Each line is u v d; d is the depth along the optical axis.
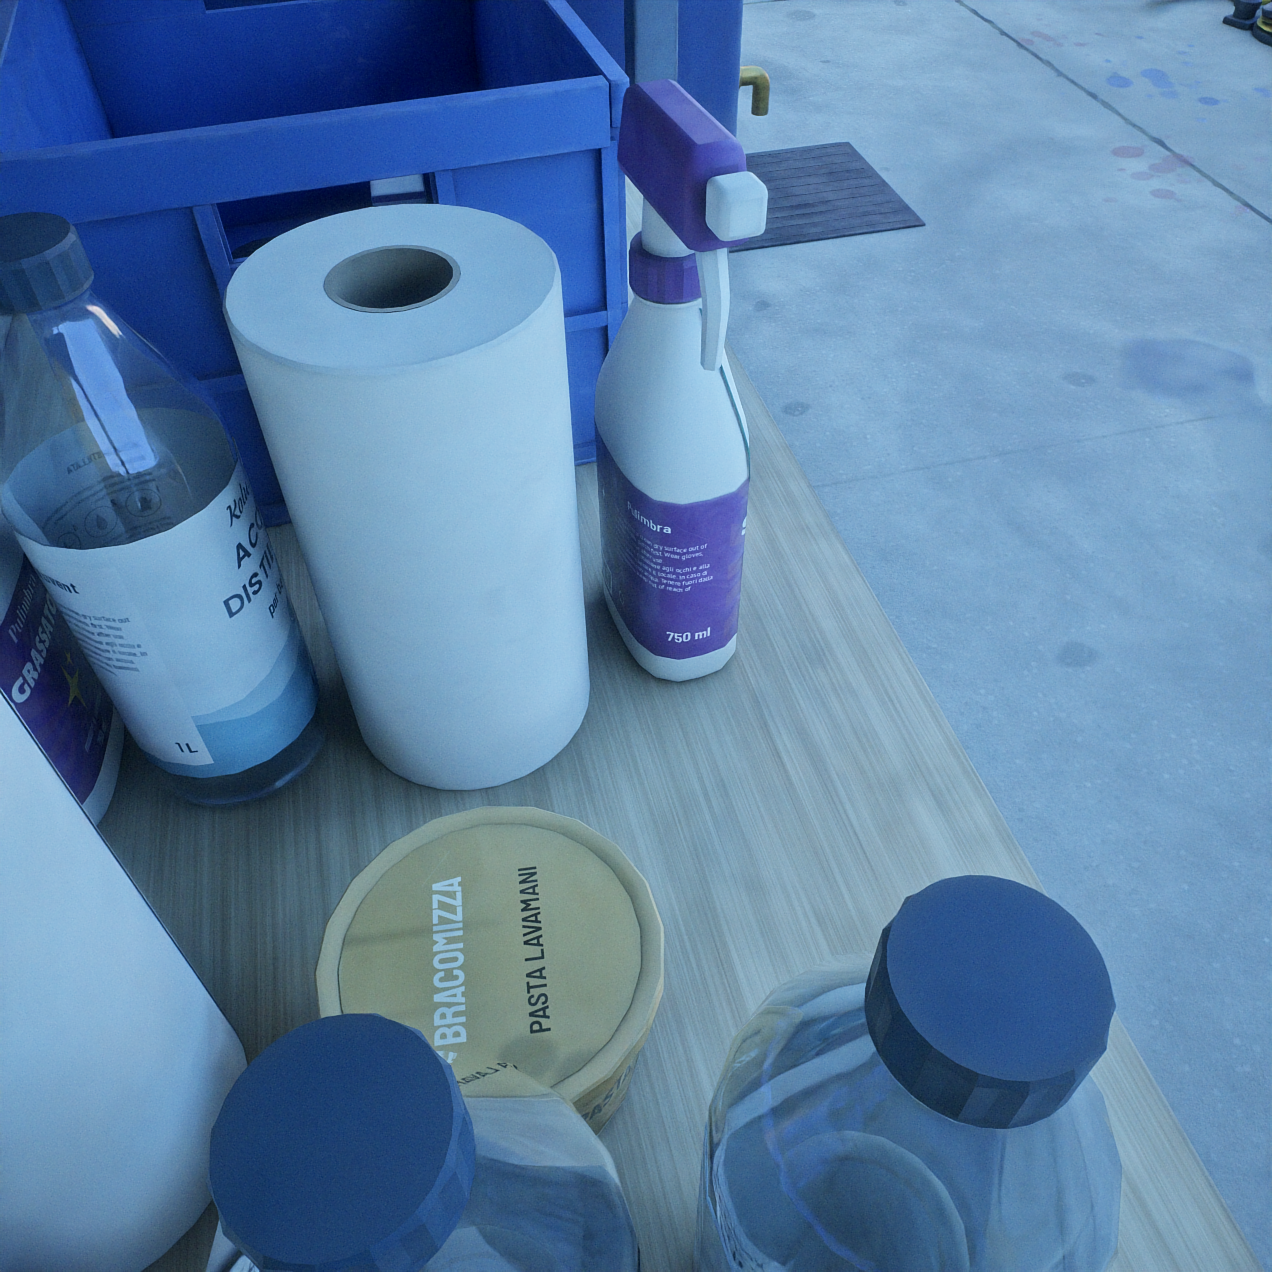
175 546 0.384
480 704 0.455
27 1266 0.326
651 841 0.478
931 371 1.139
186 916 0.457
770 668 0.547
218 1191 0.145
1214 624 0.883
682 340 0.427
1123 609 0.896
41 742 0.439
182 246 0.507
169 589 0.394
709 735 0.518
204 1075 0.361
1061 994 0.162
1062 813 0.761
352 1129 0.150
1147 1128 0.392
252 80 0.807
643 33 0.928
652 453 0.443
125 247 0.499
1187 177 1.444
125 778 0.506
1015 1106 0.158
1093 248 1.315
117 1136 0.318
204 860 0.475
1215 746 0.799
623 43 1.071
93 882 0.293
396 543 0.386
